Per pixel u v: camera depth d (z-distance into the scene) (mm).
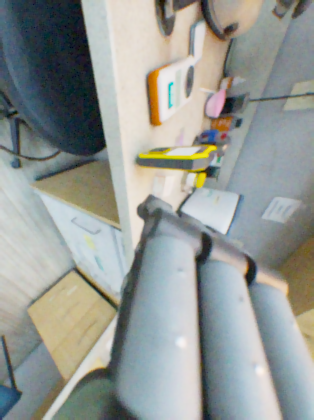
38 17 251
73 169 971
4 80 265
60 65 296
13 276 983
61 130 342
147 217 62
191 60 222
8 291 990
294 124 462
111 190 599
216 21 264
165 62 214
